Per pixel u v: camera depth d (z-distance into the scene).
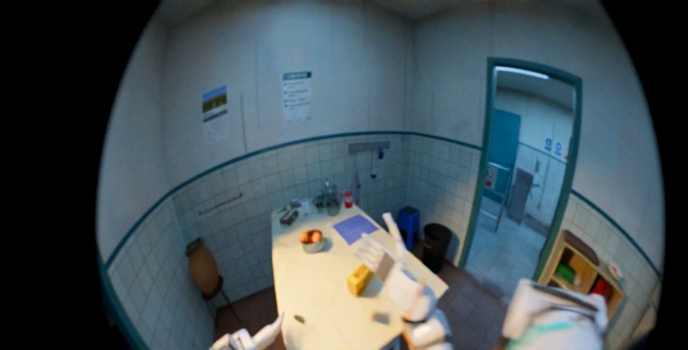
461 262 1.958
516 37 0.685
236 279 1.371
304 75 1.186
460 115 1.514
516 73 1.893
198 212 0.919
